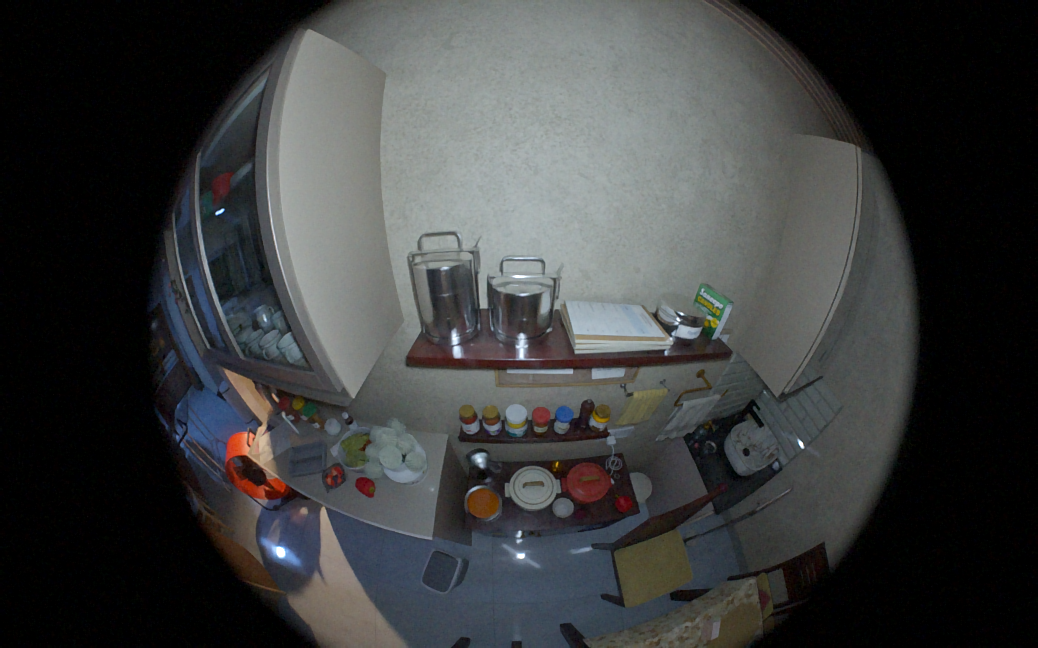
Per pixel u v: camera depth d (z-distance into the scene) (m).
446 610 0.572
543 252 0.506
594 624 0.522
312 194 0.194
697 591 0.446
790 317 0.462
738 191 0.397
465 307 0.422
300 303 0.215
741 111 0.245
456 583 0.674
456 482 0.973
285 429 0.679
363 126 0.243
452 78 0.259
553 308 0.466
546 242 0.493
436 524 0.614
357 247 0.343
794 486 0.369
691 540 0.905
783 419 0.781
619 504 0.816
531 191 0.427
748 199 0.405
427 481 0.710
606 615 0.572
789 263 0.443
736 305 0.616
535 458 1.082
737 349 0.739
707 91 0.240
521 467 1.041
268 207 0.122
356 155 0.262
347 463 0.641
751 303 0.614
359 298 0.369
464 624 0.502
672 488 1.044
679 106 0.289
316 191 0.200
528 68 0.260
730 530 0.856
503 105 0.313
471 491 0.816
